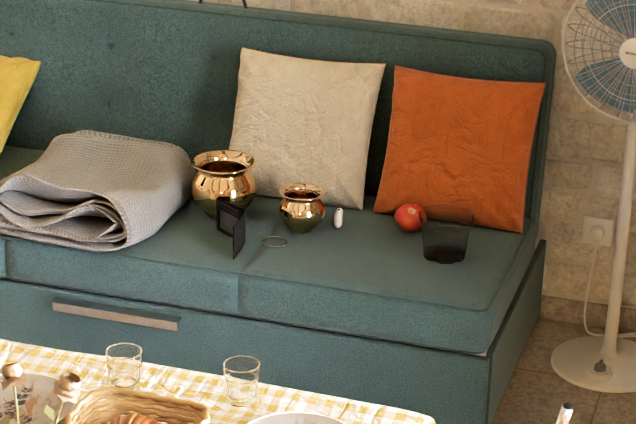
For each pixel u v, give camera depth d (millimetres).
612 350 4528
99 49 4703
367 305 3994
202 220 4339
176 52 4630
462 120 4300
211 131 4676
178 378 2893
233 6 4620
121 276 4170
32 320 4319
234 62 4591
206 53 4615
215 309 4135
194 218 4351
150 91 4685
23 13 4730
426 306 3956
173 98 4670
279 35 4524
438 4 4536
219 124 4663
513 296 4202
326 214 4390
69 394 2235
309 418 2763
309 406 2819
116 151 4470
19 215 4220
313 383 4139
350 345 4062
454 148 4314
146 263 4140
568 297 4783
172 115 4688
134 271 4153
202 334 4178
